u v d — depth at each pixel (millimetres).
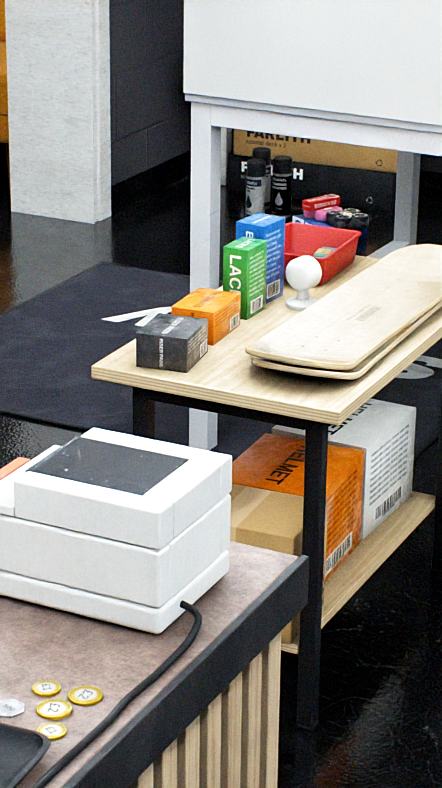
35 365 4868
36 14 5988
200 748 1669
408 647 3498
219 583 1714
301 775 3088
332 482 3341
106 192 6185
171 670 1564
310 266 3368
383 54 3772
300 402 2965
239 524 3148
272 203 6245
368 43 3780
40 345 5012
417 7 3706
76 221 6171
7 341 5039
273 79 3907
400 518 3652
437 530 3749
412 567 3811
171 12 6428
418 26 3717
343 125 3881
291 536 3106
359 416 3639
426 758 3142
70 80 6011
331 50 3823
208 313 3191
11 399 4639
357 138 3875
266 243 3351
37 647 1598
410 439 3691
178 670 1564
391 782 3072
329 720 3251
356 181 6351
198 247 4144
